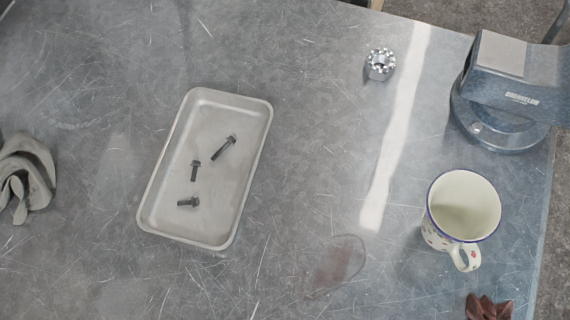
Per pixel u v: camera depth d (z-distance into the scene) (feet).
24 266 2.303
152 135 2.595
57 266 2.300
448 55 2.758
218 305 2.203
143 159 2.535
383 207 2.379
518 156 2.471
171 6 2.989
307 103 2.647
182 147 2.517
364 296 2.199
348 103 2.639
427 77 2.696
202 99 2.616
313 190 2.430
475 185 2.054
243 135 2.535
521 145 2.441
